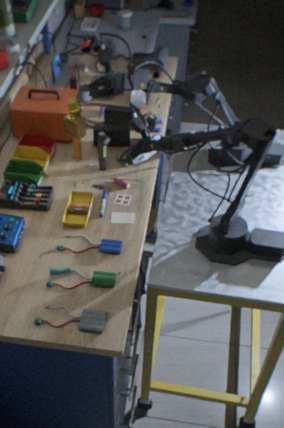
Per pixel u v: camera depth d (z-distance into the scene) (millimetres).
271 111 3923
